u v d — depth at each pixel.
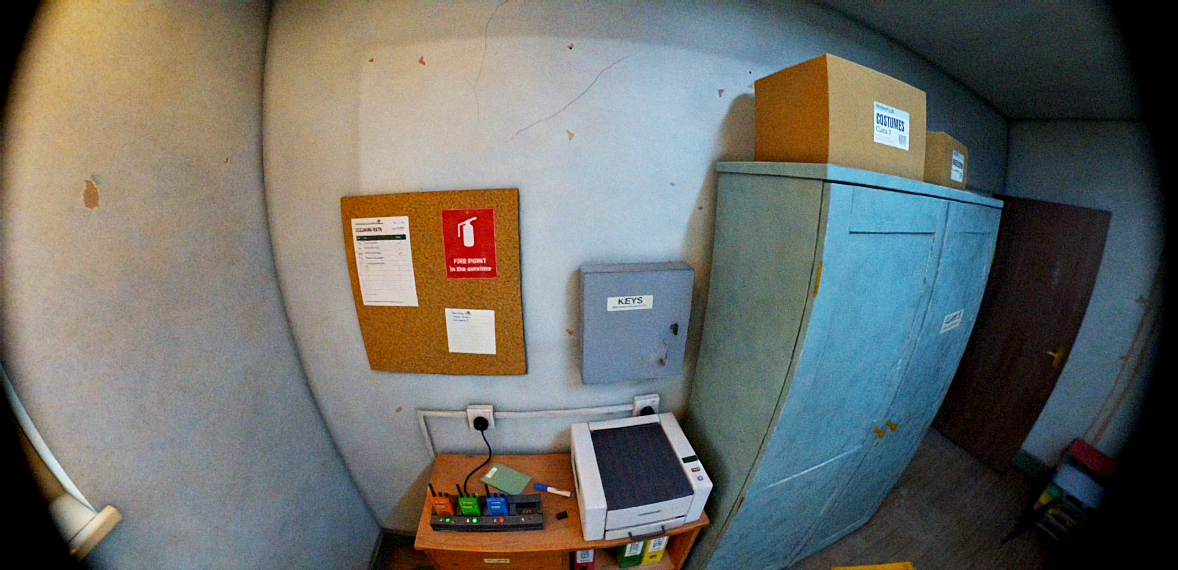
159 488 0.271
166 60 0.345
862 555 0.934
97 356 0.222
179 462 0.344
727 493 0.780
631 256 0.983
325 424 0.988
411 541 1.184
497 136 0.858
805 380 0.610
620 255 0.978
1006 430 1.000
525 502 0.817
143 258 0.352
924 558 0.755
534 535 0.745
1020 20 0.410
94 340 0.222
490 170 0.876
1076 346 0.710
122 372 0.269
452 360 0.968
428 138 0.832
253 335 0.699
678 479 0.772
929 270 0.619
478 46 0.791
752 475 0.685
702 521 0.767
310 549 0.658
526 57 0.816
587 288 0.890
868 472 0.855
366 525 1.046
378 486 1.089
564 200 0.921
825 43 0.899
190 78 0.425
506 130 0.857
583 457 0.864
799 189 0.595
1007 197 1.159
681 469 0.808
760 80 0.802
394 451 1.050
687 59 0.868
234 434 0.538
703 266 1.023
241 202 0.673
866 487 0.900
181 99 0.414
